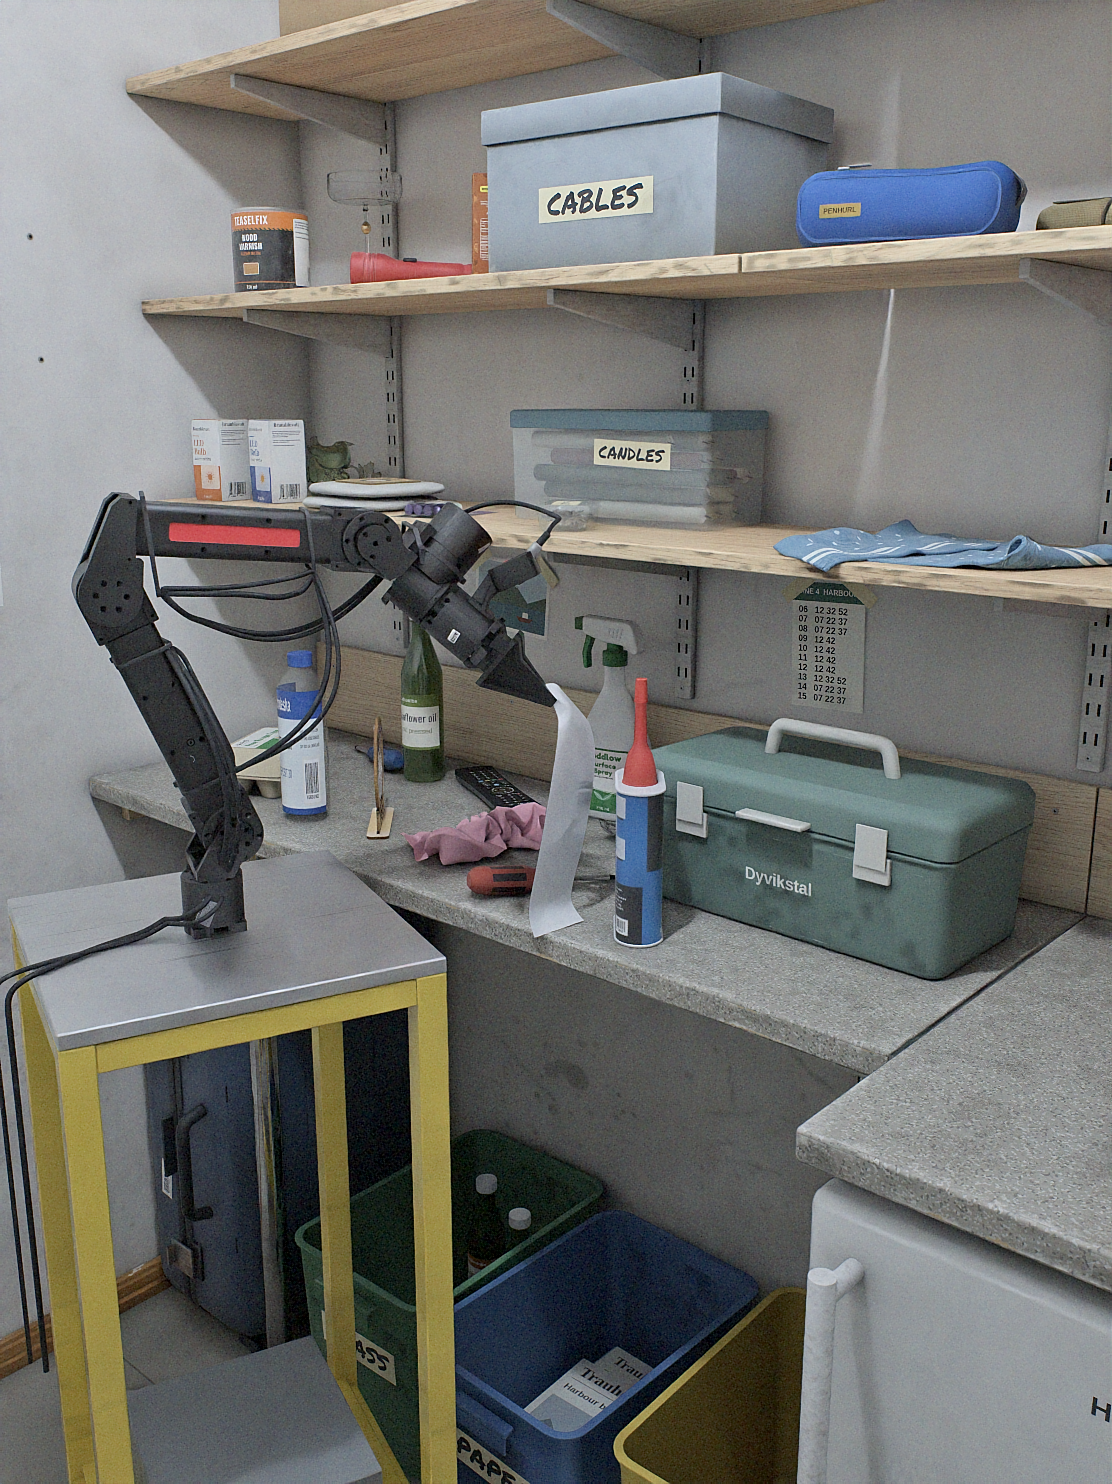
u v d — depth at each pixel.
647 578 1.838
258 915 1.424
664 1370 1.683
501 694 2.043
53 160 1.851
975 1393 1.010
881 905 1.346
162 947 1.343
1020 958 1.387
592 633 1.796
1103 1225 0.942
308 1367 1.643
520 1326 1.890
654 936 1.414
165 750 1.312
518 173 1.496
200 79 1.828
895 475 1.571
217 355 2.090
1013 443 1.473
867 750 1.520
